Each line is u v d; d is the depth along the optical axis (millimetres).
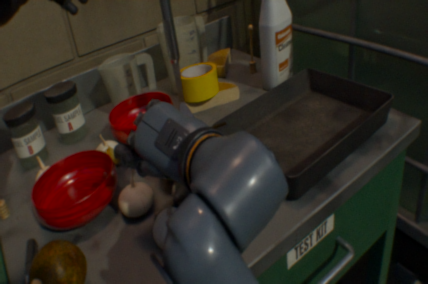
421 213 855
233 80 940
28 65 864
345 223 602
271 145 661
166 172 398
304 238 535
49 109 859
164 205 579
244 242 289
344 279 1484
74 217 523
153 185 626
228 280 275
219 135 371
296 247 528
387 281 1435
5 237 571
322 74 769
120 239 533
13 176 724
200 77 774
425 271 878
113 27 967
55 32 881
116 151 467
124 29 987
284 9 789
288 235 493
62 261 415
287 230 496
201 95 789
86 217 533
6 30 806
